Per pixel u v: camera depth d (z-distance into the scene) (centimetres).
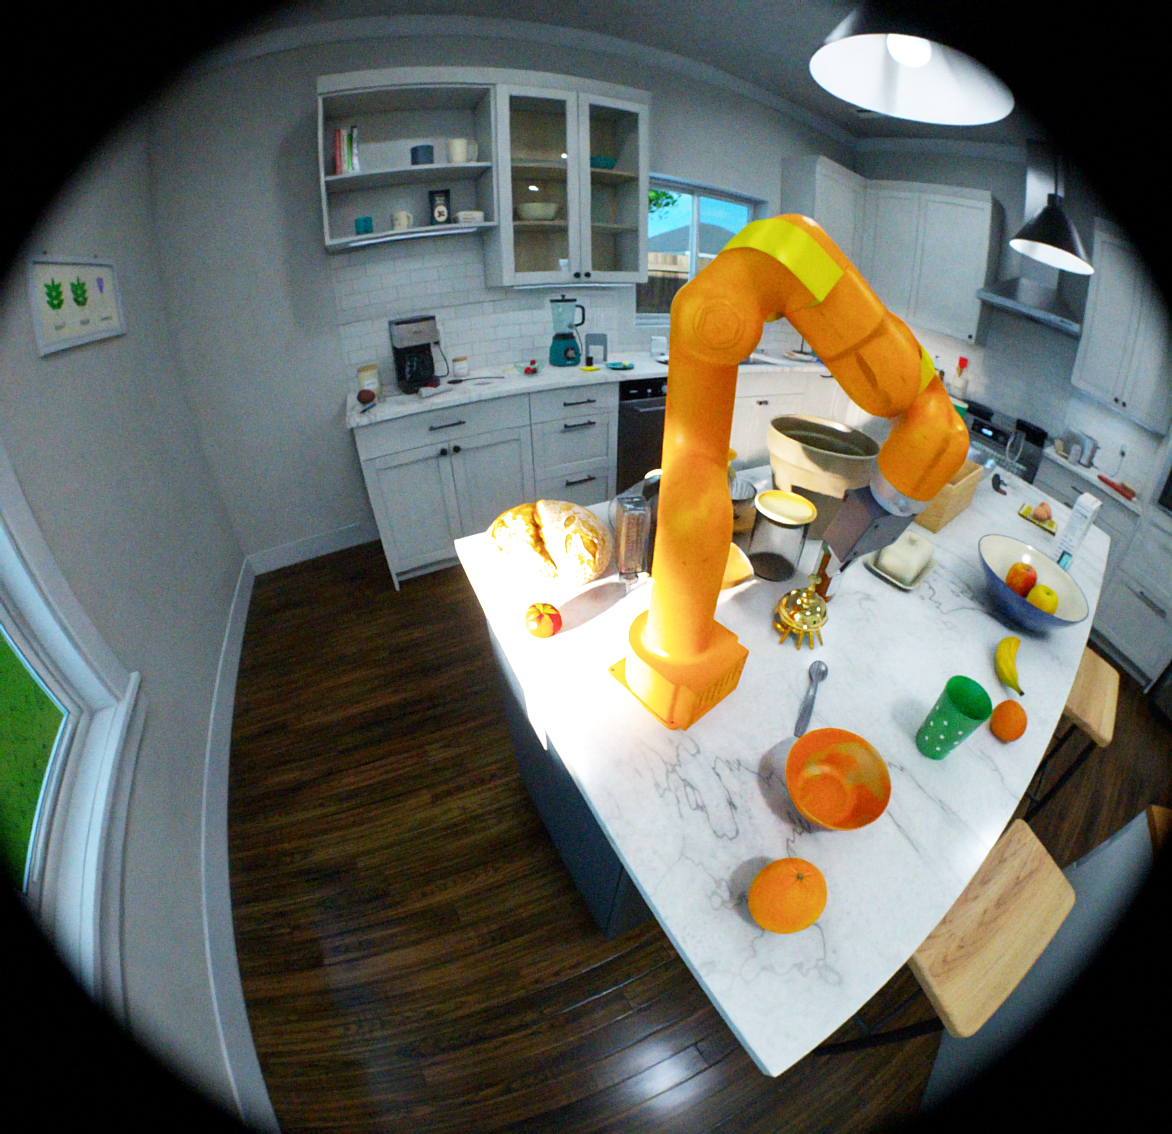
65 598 66.9
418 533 211.7
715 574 45.6
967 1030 27.1
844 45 25.6
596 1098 60.1
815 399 285.5
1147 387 104.1
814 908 28.8
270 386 188.5
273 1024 64.5
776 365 255.8
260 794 126.6
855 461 70.9
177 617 132.0
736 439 272.0
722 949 31.6
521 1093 61.0
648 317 279.1
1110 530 141.3
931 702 52.4
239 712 155.0
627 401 221.6
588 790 46.9
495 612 71.4
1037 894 40.6
